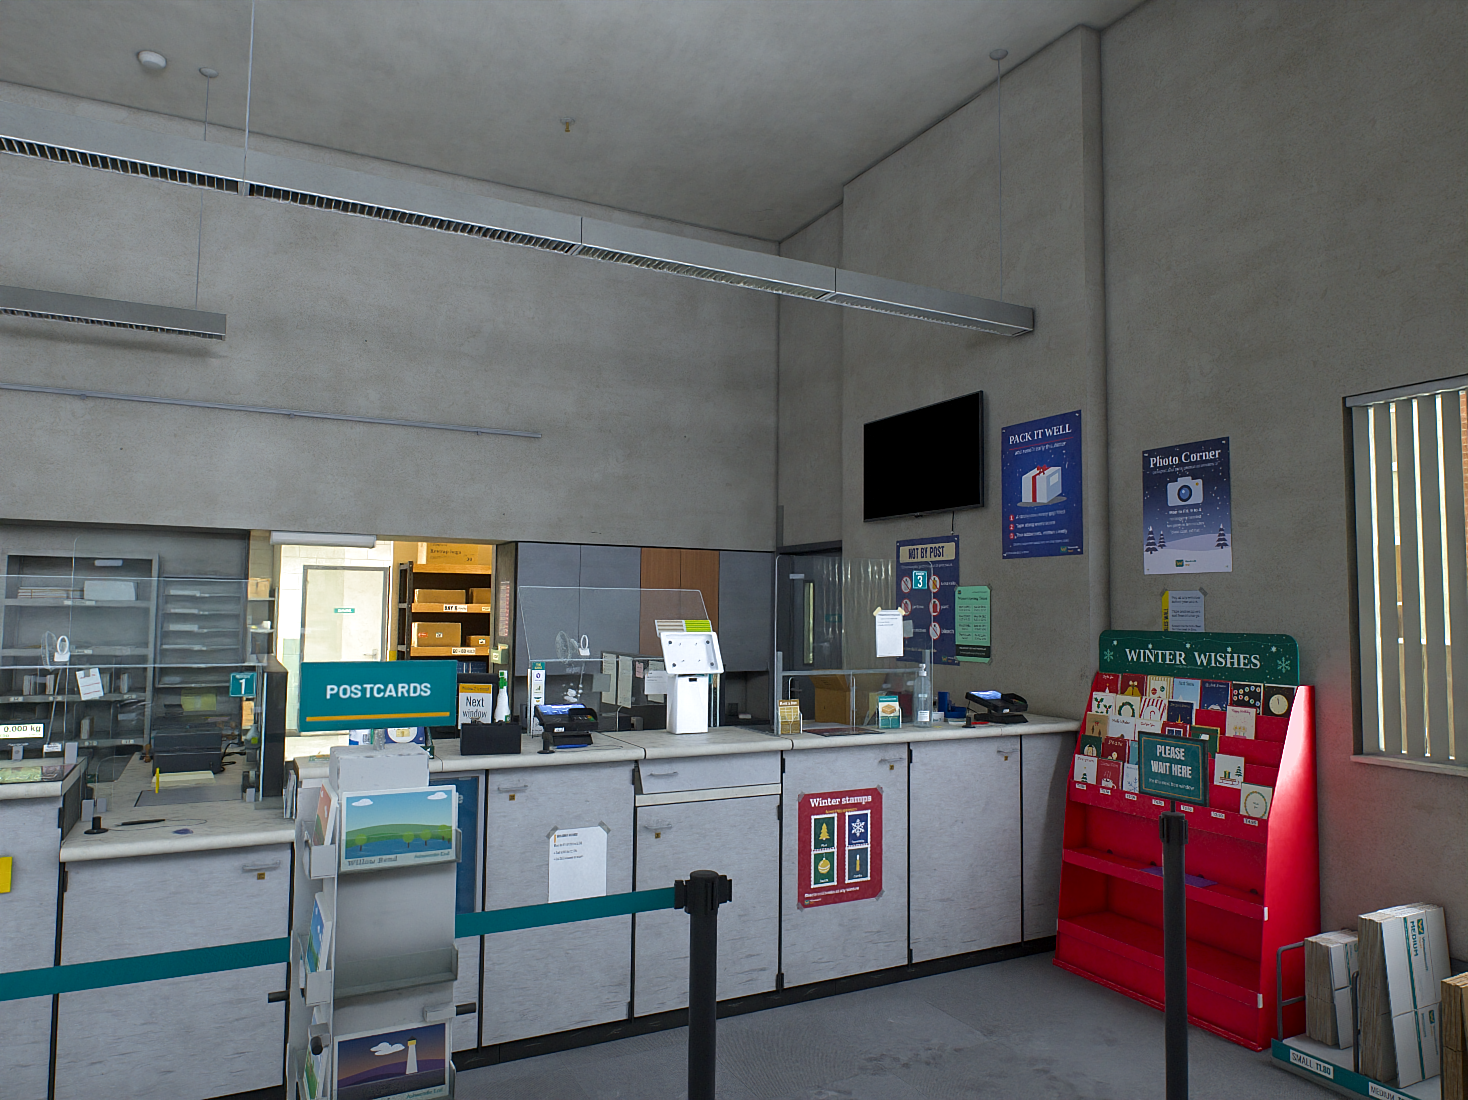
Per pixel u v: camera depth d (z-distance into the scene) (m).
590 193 6.966
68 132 3.153
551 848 3.512
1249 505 4.129
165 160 3.279
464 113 5.851
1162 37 4.617
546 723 3.651
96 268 5.678
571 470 6.949
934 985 4.193
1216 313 4.305
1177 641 4.300
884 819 4.186
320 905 1.383
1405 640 3.567
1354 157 3.789
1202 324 4.366
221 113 5.868
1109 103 4.889
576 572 6.928
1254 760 3.863
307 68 5.370
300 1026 1.431
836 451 6.986
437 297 6.580
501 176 6.703
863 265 6.527
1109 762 4.386
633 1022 3.660
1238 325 4.208
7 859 2.768
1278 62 4.087
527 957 3.451
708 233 7.566
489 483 6.674
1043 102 5.103
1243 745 3.908
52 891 2.826
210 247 5.961
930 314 4.865
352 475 6.269
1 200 5.481
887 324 6.258
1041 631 4.968
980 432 5.318
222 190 3.480
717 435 7.505
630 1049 3.551
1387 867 3.577
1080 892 4.545
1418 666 3.559
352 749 1.439
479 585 8.826
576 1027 3.518
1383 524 3.665
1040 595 4.985
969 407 5.404
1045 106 5.089
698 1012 2.222
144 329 5.262
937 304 4.791
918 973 4.273
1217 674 4.119
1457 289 3.447
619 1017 3.595
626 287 7.223
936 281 5.834
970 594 5.445
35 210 5.554
